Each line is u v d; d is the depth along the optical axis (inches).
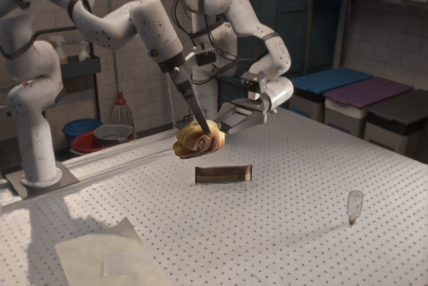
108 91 120.48
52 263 45.05
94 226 50.55
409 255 46.41
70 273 43.75
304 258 45.91
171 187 58.06
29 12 47.81
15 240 48.26
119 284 42.46
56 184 56.57
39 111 52.98
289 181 59.63
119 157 65.37
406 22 103.89
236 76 119.51
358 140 70.89
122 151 67.08
